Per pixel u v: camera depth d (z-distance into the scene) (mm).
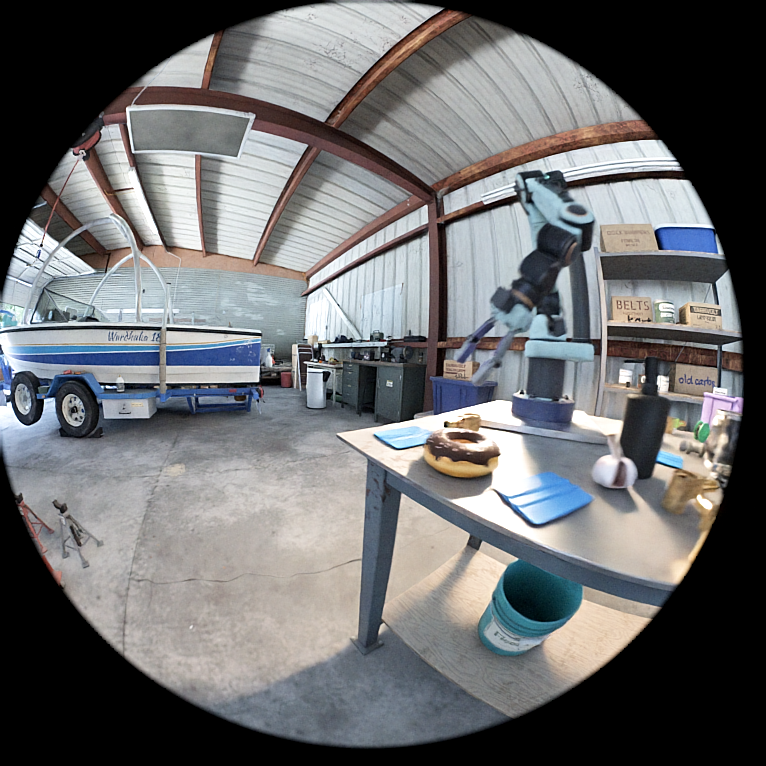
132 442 1557
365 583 399
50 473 509
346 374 4045
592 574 92
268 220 3919
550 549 110
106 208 1829
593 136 713
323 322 6056
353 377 3852
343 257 5190
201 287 5217
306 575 755
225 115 837
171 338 1958
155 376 1924
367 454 316
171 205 2750
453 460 235
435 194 2670
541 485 196
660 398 137
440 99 1182
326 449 2267
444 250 2800
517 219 1900
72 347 1146
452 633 351
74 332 1139
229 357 2428
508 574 408
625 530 88
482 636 306
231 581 617
